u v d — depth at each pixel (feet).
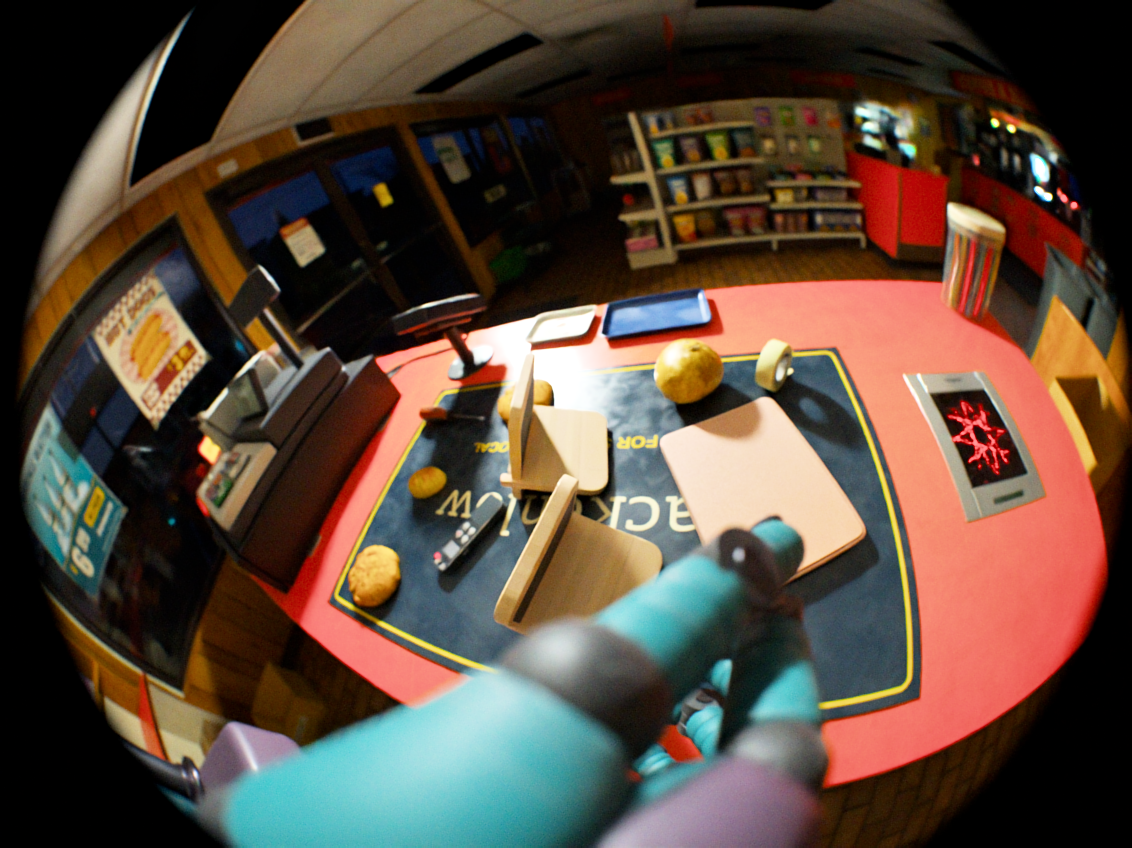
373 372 1.858
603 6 3.794
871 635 0.490
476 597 0.947
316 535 1.386
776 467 0.877
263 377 1.790
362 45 2.452
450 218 8.984
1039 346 0.808
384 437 1.797
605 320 1.778
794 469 0.849
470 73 6.256
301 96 2.850
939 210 3.965
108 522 1.250
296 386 1.403
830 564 0.665
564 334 1.860
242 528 1.025
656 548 0.853
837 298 1.350
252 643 3.121
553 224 16.234
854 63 6.354
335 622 0.998
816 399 1.021
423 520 1.245
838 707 0.411
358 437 1.735
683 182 7.557
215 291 3.296
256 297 1.169
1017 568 0.290
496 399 1.648
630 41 6.711
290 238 4.633
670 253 8.907
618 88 14.736
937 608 0.425
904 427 0.800
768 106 5.752
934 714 0.235
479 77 6.959
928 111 6.876
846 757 0.305
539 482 1.045
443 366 2.142
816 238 7.329
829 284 1.447
